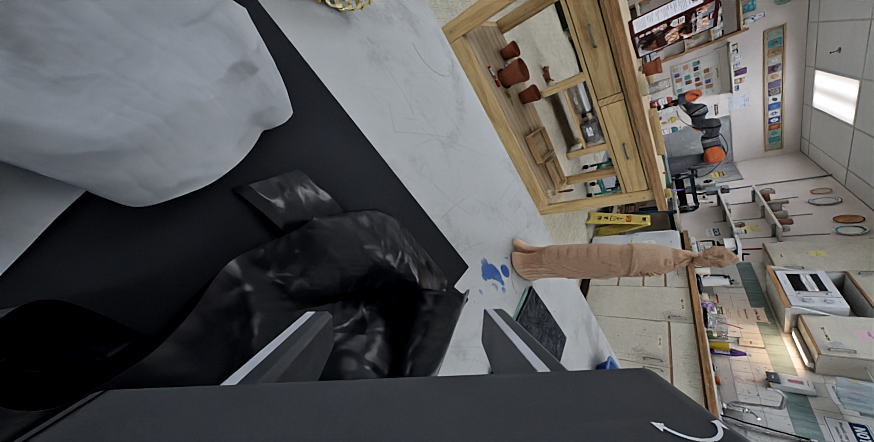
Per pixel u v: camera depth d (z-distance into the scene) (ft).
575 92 10.189
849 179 10.347
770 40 11.843
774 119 13.528
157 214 0.475
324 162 0.712
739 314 8.077
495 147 1.419
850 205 9.911
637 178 4.999
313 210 0.644
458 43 4.602
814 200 10.726
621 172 5.038
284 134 0.648
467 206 1.166
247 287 0.529
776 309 7.555
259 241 0.581
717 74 13.227
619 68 3.983
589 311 2.179
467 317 1.063
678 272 8.207
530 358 0.235
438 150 1.076
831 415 5.606
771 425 5.820
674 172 10.209
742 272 9.244
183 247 0.493
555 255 1.230
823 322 6.281
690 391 5.505
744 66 12.716
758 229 10.609
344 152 0.759
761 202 11.020
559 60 11.820
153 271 0.462
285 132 0.651
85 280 0.410
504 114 5.259
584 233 10.955
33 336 0.367
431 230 0.969
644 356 6.458
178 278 0.483
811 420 5.655
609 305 8.146
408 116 0.979
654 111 4.801
